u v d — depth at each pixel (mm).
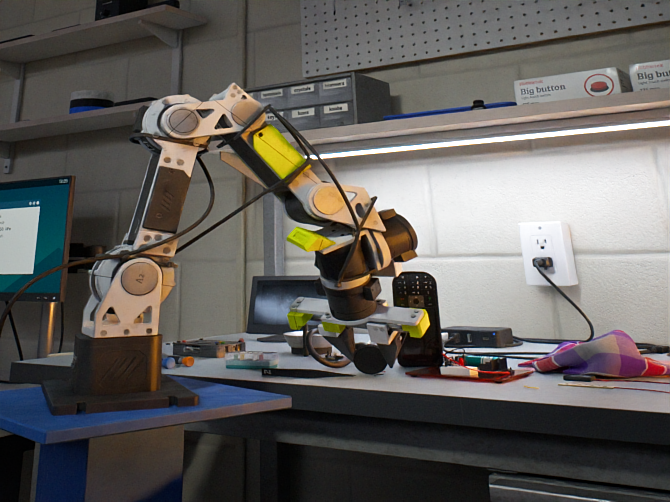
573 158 1399
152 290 816
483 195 1465
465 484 1316
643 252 1291
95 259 792
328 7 1777
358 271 922
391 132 1383
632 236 1305
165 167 879
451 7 1606
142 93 2044
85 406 717
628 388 827
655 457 726
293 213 951
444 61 1602
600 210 1346
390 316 922
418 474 1364
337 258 913
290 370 961
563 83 1270
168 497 748
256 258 1691
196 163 1866
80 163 2082
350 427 890
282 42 1848
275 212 1648
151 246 829
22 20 2438
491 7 1558
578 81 1258
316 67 1740
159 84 2021
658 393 800
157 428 764
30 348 1956
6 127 2048
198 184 1844
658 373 902
